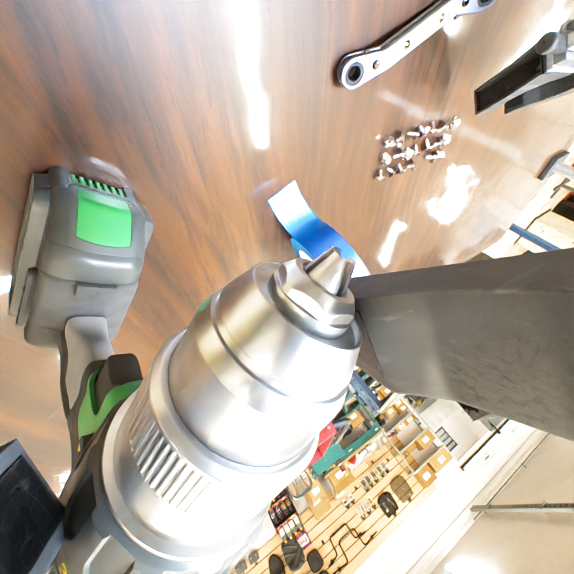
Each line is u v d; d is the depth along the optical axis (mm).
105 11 143
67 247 148
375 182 360
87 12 140
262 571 5015
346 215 373
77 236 151
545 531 3768
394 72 265
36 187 153
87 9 139
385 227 453
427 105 319
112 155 185
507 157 534
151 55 163
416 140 350
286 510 5310
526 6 302
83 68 152
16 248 190
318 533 5340
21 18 130
